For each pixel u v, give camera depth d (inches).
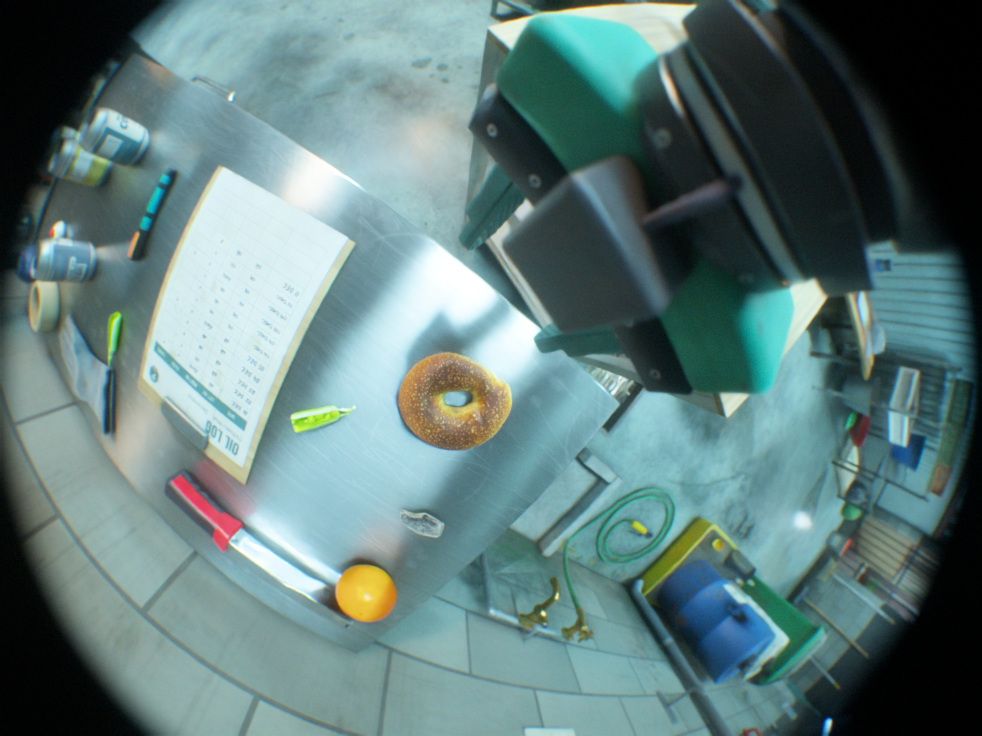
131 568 7.85
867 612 37.96
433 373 10.62
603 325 2.64
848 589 54.30
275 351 10.79
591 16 8.29
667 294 2.05
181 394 10.56
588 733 16.27
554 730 15.66
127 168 7.55
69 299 8.20
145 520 10.80
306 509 12.38
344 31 31.07
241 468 11.56
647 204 2.01
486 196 4.57
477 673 19.27
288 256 10.14
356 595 10.77
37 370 6.83
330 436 11.85
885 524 53.27
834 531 75.05
